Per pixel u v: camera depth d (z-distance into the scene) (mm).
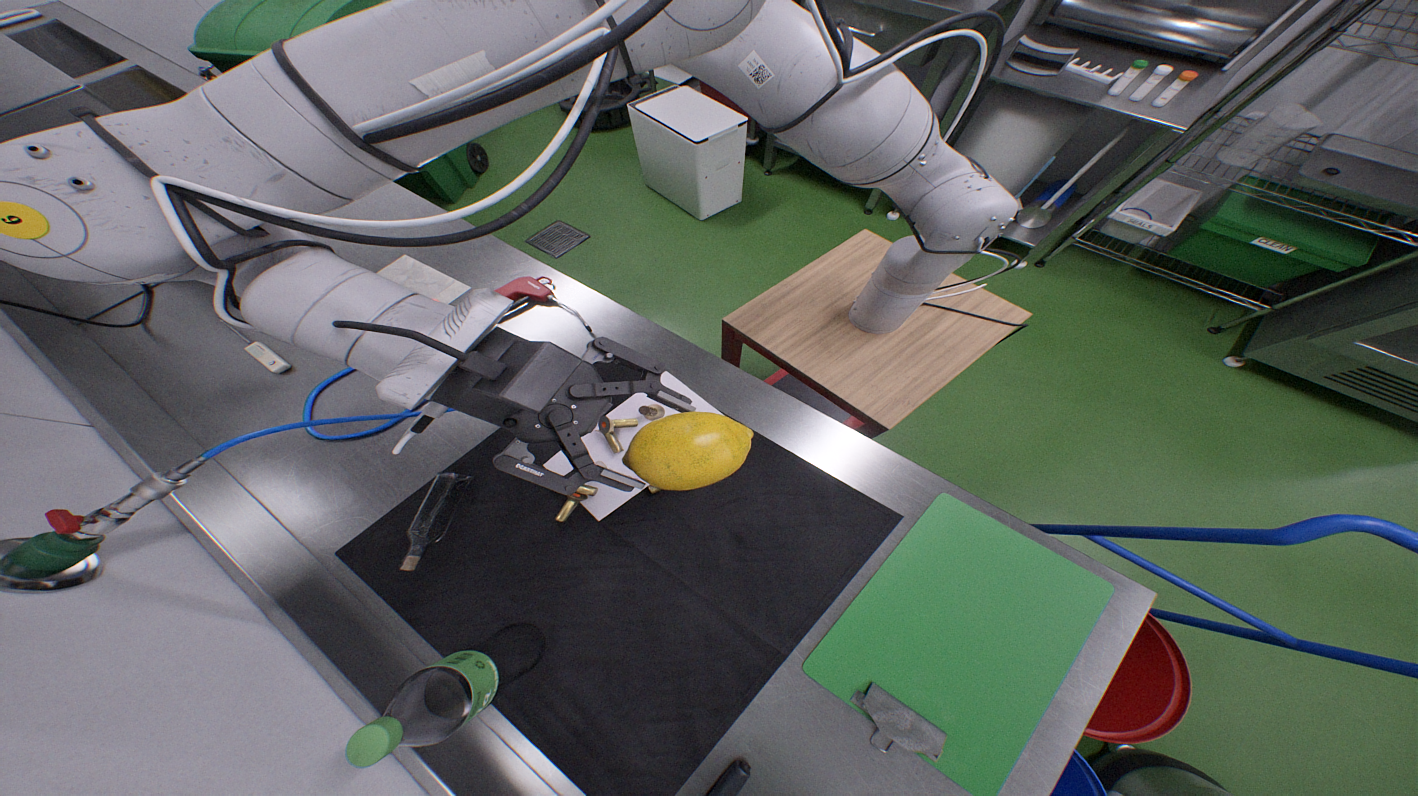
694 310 1786
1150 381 1580
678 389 610
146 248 196
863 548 563
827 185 2108
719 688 498
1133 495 1397
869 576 548
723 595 542
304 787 343
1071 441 1485
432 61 190
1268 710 1137
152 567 440
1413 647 1190
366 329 204
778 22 278
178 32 1614
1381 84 1220
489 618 538
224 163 194
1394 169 1260
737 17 215
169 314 777
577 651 519
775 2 273
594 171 2206
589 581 554
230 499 582
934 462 1466
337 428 664
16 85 652
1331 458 1433
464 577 561
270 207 179
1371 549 1305
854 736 476
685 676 505
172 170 189
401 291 255
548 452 636
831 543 567
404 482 622
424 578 562
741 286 1837
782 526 578
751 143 2045
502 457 283
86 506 460
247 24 1408
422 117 199
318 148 201
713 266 1892
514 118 228
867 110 310
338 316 231
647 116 1695
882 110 312
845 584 544
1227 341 1647
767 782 460
